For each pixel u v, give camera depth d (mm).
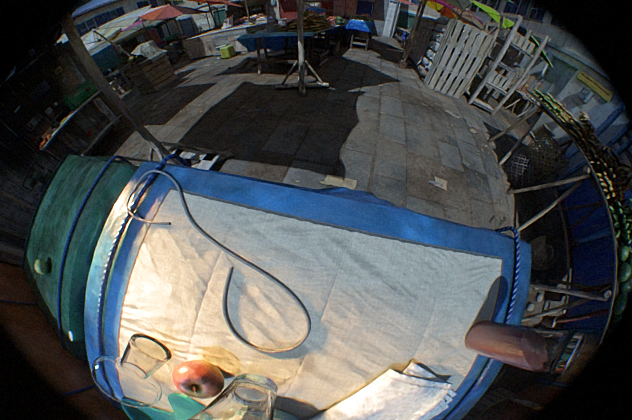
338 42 2416
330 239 215
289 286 191
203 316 171
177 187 241
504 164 1256
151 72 1641
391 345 155
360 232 218
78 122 980
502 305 159
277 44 2063
